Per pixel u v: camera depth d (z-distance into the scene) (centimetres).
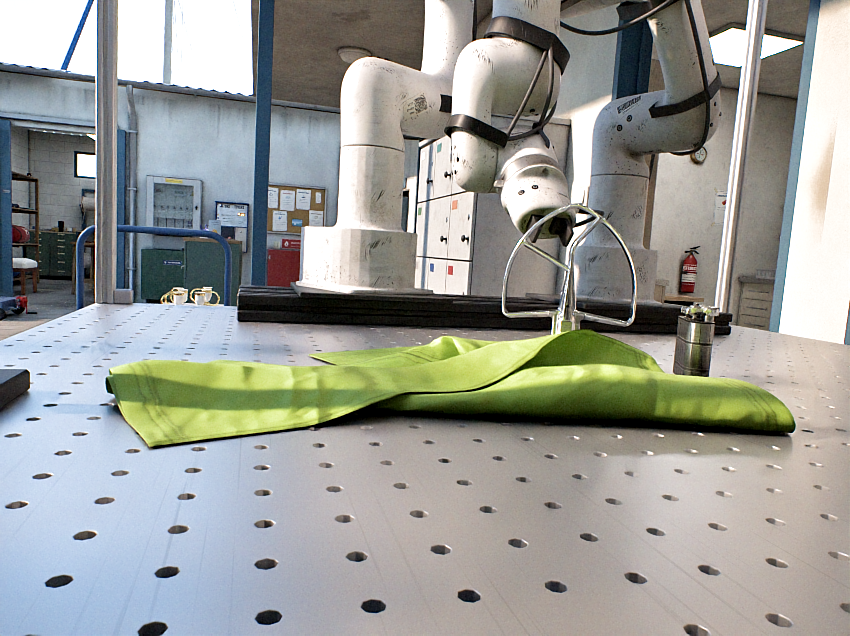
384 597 15.7
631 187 83.0
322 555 17.6
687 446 30.8
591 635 14.7
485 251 288.3
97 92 73.1
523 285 295.9
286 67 551.2
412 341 60.8
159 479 22.4
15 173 949.0
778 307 172.9
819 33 162.8
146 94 768.2
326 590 15.9
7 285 746.2
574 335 43.3
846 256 153.4
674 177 517.7
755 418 33.5
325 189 840.8
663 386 34.5
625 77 255.1
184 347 49.5
